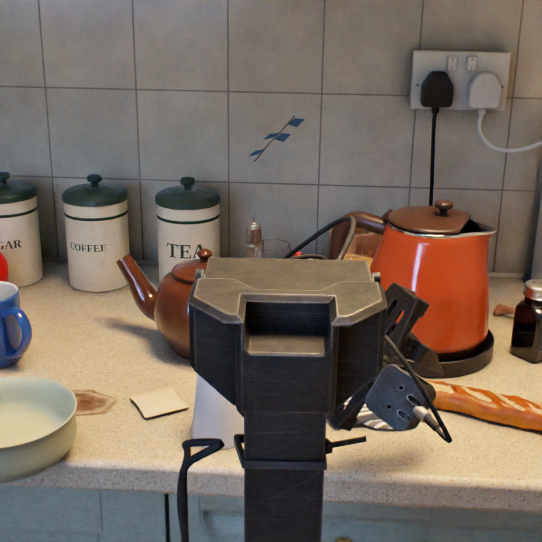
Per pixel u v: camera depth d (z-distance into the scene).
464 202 1.369
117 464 0.870
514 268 1.401
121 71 1.335
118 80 1.340
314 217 1.395
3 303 1.037
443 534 0.917
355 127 1.339
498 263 1.400
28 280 1.337
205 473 0.865
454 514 0.901
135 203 1.409
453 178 1.356
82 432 0.923
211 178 1.385
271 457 0.406
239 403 0.396
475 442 0.914
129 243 1.434
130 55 1.325
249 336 0.399
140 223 1.420
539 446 0.908
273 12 1.288
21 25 1.321
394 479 0.852
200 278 0.417
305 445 0.403
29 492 0.930
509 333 1.188
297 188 1.380
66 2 1.304
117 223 1.297
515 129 1.323
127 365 1.078
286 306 0.400
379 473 0.857
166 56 1.322
